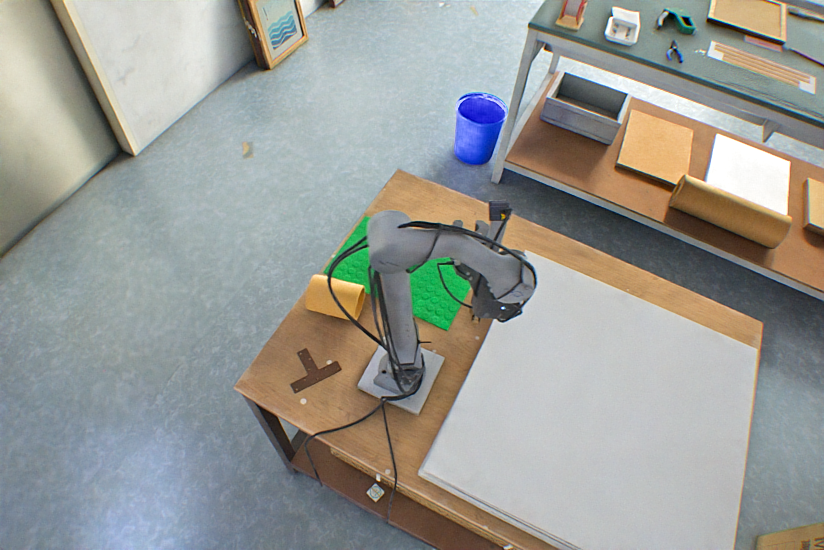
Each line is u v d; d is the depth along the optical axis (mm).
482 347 1071
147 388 1901
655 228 2205
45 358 1965
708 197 2061
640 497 893
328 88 2960
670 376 1030
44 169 2269
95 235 2329
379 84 2983
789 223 1968
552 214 2406
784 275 2014
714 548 838
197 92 2855
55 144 2266
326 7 3542
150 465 1737
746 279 2202
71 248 2286
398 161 2599
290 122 2779
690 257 2270
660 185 2296
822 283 1985
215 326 2057
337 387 1105
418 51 3199
